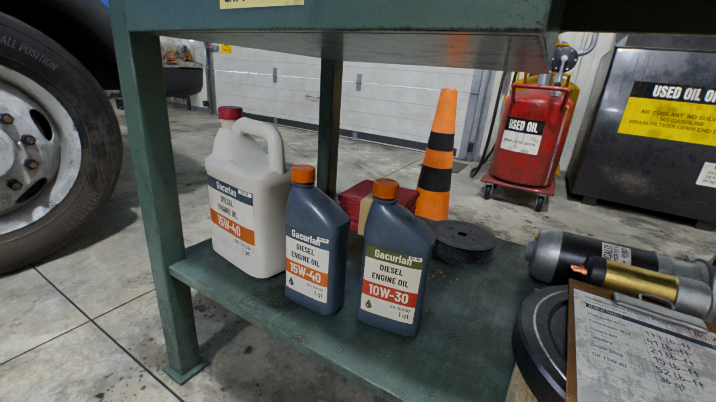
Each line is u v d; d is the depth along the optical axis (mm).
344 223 486
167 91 1346
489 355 478
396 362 454
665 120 1798
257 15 333
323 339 484
